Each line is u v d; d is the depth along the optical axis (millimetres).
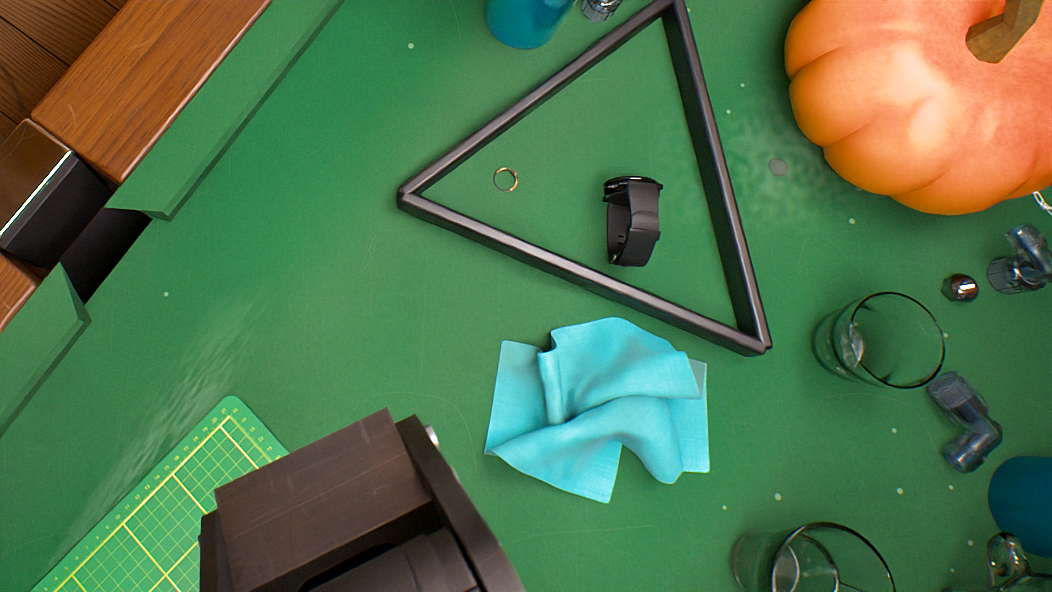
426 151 776
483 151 776
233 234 750
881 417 711
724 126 787
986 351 728
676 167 774
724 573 673
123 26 766
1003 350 729
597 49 772
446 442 700
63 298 693
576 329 727
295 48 765
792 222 760
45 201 720
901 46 655
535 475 670
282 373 715
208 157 733
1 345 681
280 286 737
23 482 687
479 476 693
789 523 685
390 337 725
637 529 682
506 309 733
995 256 753
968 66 651
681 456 698
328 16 793
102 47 759
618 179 718
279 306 732
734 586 671
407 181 734
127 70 753
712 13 821
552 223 757
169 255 744
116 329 724
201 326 726
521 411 706
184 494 682
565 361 719
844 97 677
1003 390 718
